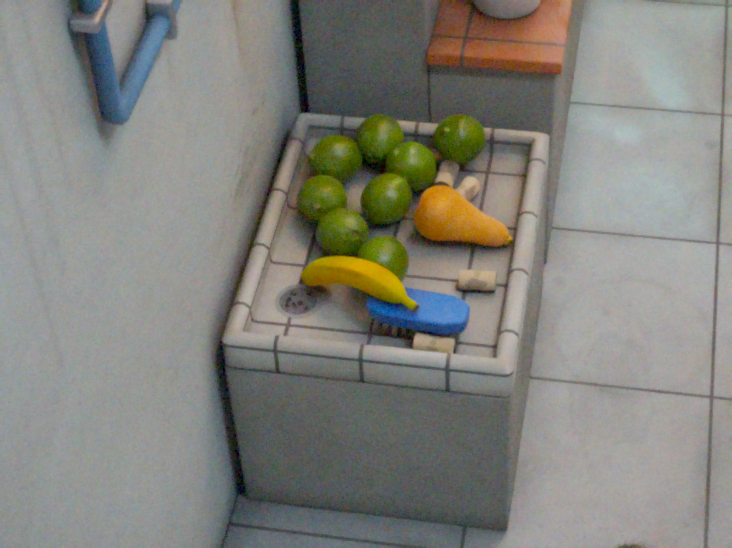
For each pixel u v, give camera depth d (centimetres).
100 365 143.3
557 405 210.6
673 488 200.1
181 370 170.6
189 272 169.9
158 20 144.9
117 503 152.5
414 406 182.0
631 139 248.2
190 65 162.5
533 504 199.4
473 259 191.3
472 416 181.4
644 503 198.7
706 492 199.4
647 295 224.2
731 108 252.4
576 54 261.6
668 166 243.3
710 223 234.0
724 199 237.5
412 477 191.9
